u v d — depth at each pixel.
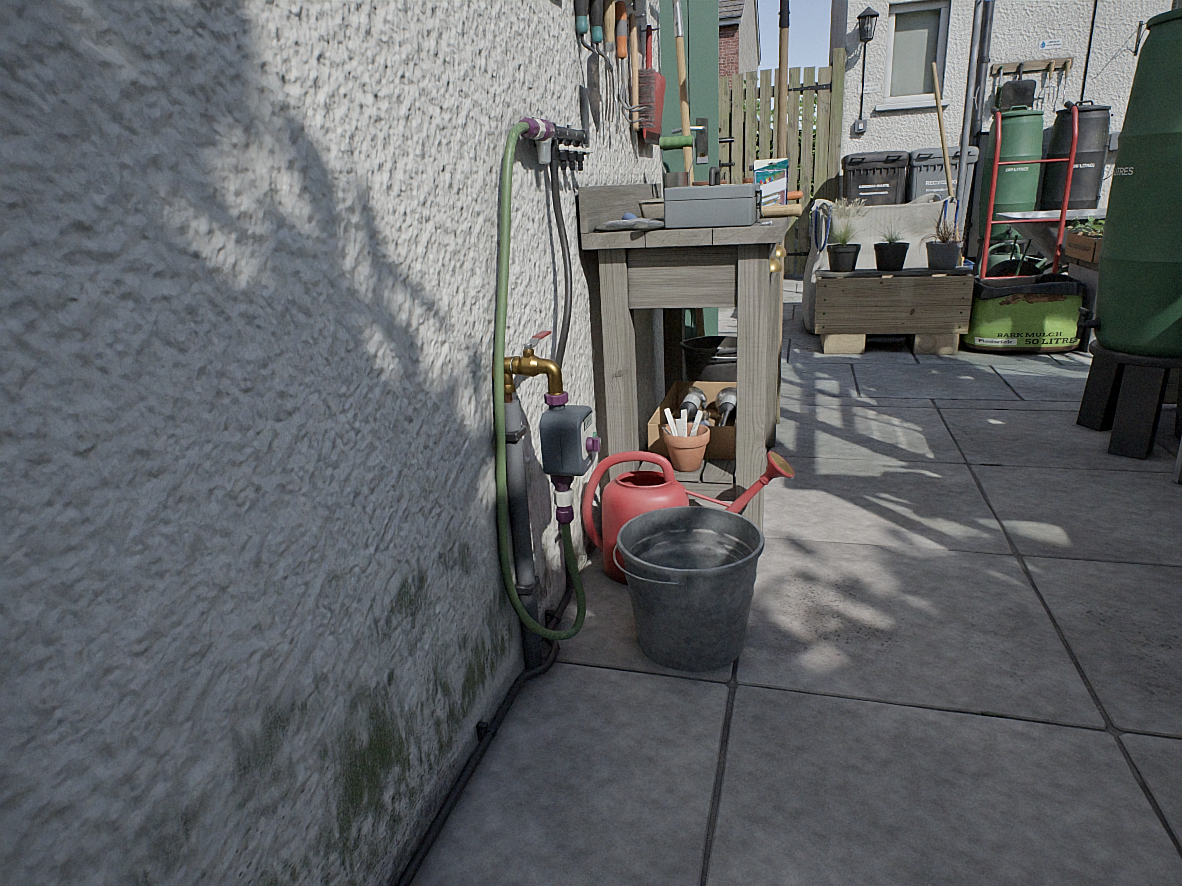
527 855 1.027
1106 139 5.473
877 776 1.126
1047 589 1.594
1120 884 0.937
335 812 0.852
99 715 0.555
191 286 0.623
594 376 1.847
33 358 0.497
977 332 3.602
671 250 1.645
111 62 0.544
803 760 1.165
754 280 1.608
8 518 0.486
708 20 2.583
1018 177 5.631
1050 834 1.012
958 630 1.472
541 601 1.522
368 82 0.860
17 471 0.490
